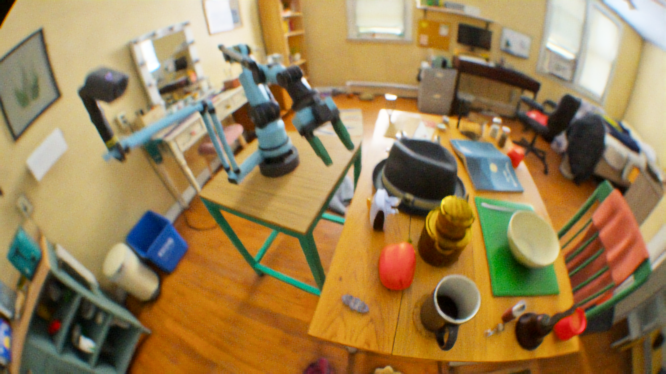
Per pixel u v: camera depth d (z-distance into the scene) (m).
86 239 0.767
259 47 2.168
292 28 2.265
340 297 0.398
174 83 1.227
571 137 1.406
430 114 2.560
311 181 0.716
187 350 0.881
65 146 0.500
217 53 1.608
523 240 0.418
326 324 0.363
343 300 0.388
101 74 0.150
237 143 2.272
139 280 0.975
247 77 0.573
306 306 1.090
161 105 1.136
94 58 0.531
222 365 0.849
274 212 0.634
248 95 0.594
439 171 0.460
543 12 1.228
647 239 0.361
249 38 1.945
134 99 0.980
